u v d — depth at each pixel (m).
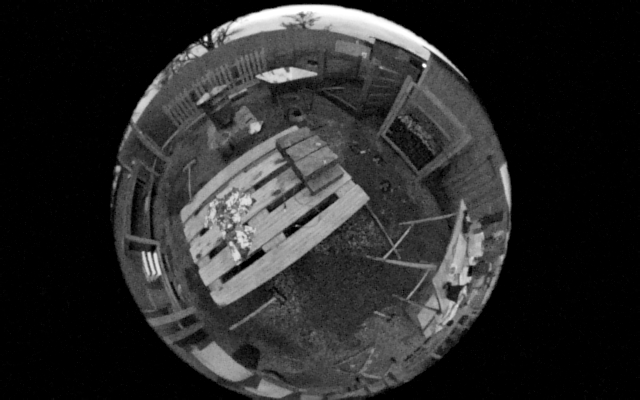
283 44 1.258
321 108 1.544
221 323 0.690
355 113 1.409
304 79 0.942
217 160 1.243
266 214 0.651
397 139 1.216
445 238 0.993
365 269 0.934
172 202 1.065
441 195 1.019
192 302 0.709
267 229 0.606
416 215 1.081
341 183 0.689
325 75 1.272
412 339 0.565
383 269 0.934
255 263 0.553
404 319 0.728
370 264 0.945
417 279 0.873
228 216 0.604
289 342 0.699
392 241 1.005
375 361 0.510
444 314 0.173
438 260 0.916
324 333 0.743
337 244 0.998
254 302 0.822
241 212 0.626
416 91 1.109
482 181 0.328
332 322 0.784
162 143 1.410
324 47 1.693
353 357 0.580
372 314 0.795
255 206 0.640
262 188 0.671
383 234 1.024
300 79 0.918
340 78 1.453
